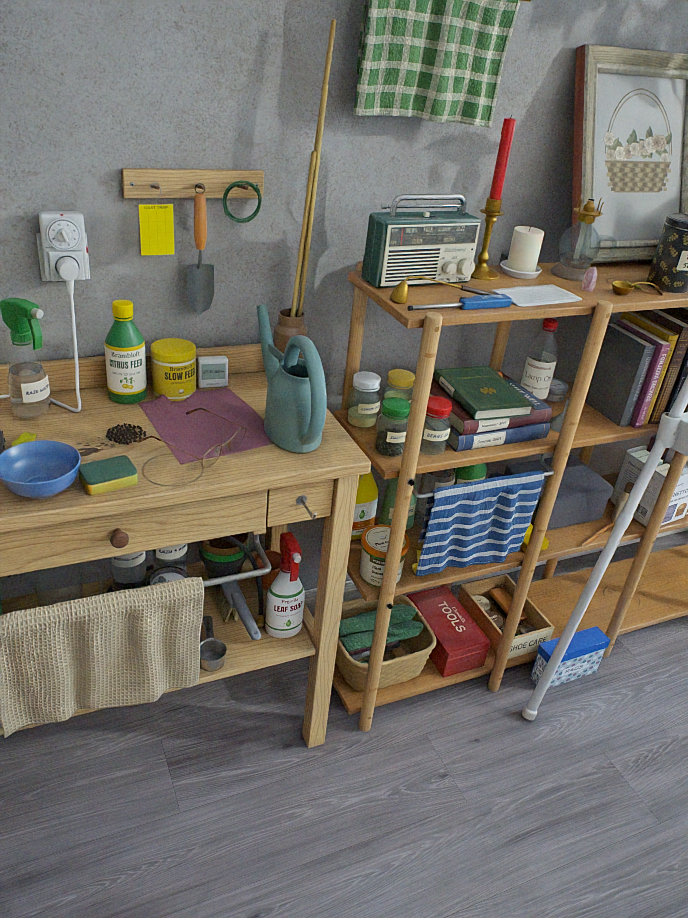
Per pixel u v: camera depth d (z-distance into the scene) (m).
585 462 2.052
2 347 1.392
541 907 1.482
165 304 1.476
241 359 1.559
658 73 1.618
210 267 1.430
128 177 1.313
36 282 1.357
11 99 1.198
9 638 1.164
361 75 1.327
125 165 1.316
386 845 1.560
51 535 1.182
